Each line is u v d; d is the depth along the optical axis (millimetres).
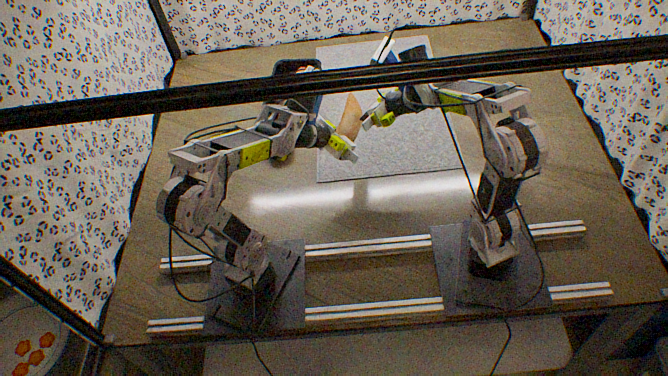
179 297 1133
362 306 1037
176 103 526
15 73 906
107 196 1189
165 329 1052
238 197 1306
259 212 1266
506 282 1018
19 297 1187
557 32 1499
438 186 1255
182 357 1717
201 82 1644
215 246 1170
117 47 1358
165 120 1540
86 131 1158
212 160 752
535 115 1377
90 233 1123
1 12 895
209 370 1667
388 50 1006
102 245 1171
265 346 1701
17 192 877
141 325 1098
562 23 1446
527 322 1651
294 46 1716
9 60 894
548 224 1113
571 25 1402
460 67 498
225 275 1020
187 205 738
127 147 1334
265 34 1699
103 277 1130
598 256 1081
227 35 1707
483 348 1613
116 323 1107
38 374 1065
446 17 1680
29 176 920
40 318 1165
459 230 1123
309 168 1343
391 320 1042
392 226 1193
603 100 1274
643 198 1124
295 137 954
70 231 1022
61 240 992
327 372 1620
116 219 1218
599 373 1736
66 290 1008
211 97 516
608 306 1012
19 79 915
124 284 1171
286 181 1323
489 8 1654
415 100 1035
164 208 753
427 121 1403
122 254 1317
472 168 1281
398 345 1652
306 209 1255
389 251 1136
